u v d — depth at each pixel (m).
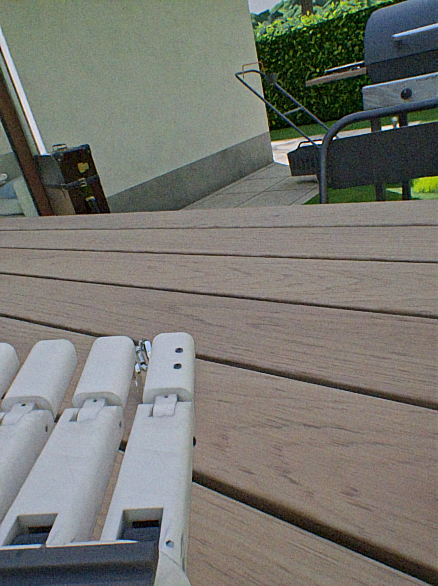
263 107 5.017
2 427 0.112
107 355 0.139
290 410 0.250
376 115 1.011
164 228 0.677
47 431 0.122
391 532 0.174
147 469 0.094
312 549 0.175
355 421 0.231
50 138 3.050
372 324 0.310
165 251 0.567
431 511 0.178
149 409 0.116
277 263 0.447
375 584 0.159
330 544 0.176
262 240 0.520
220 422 0.253
